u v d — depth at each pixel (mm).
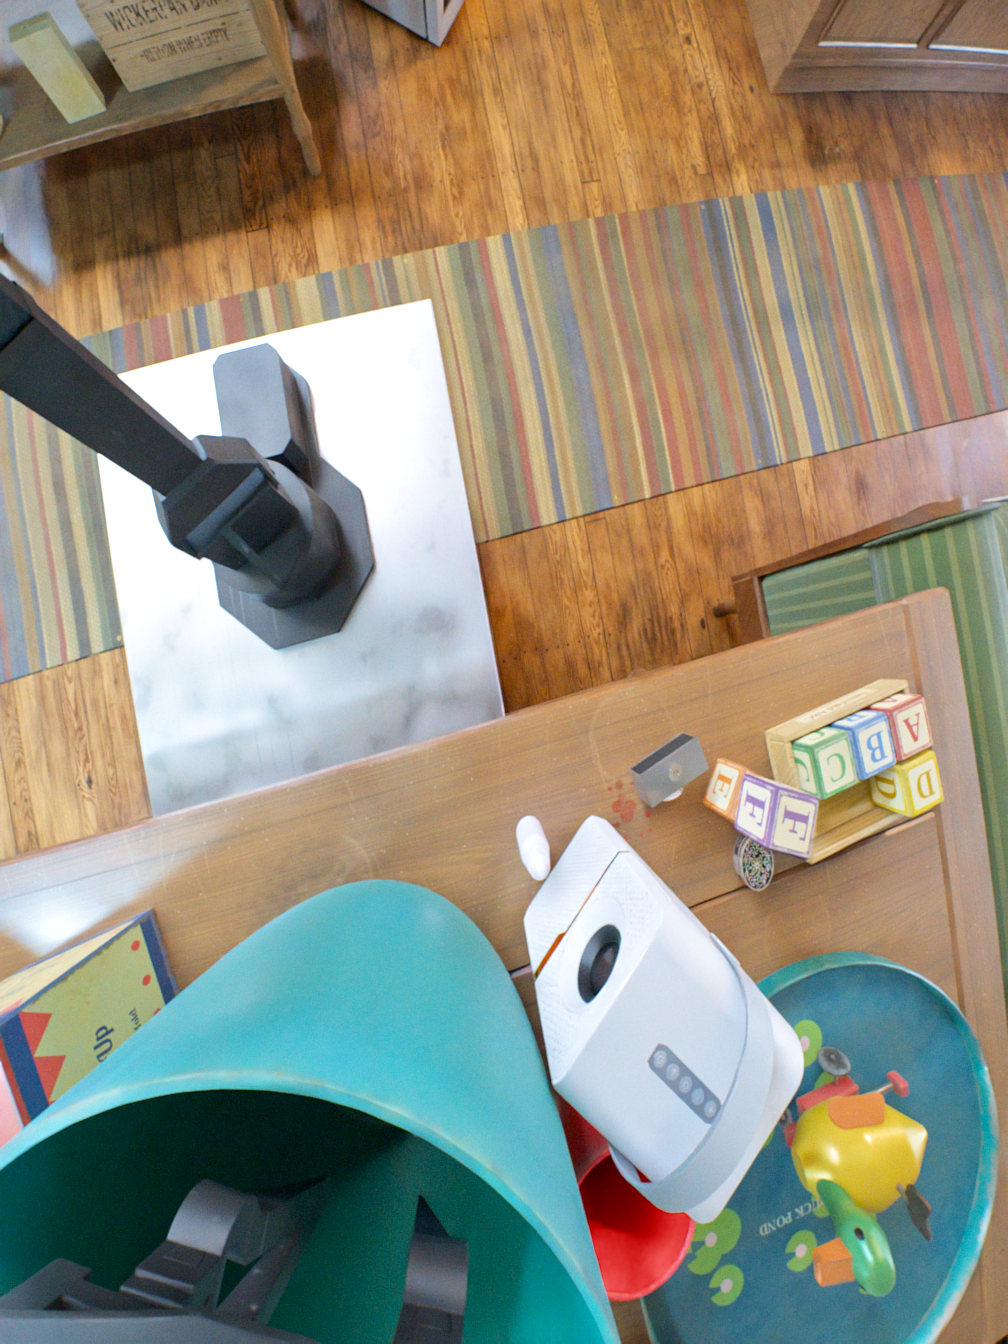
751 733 388
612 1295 269
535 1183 135
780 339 1218
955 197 1291
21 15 873
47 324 197
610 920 258
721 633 1184
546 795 371
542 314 1159
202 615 489
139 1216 217
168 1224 231
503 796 367
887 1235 384
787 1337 373
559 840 371
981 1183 389
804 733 362
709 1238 369
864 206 1257
